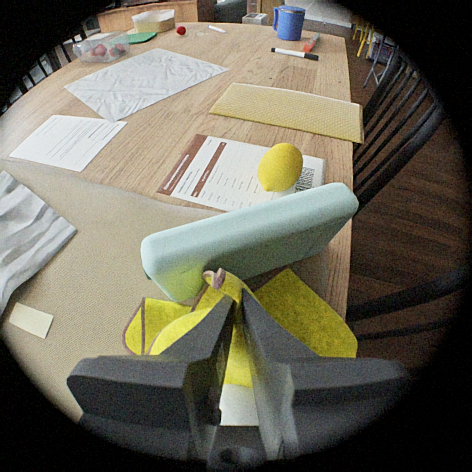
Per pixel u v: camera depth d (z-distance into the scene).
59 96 0.492
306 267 0.231
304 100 0.414
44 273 0.234
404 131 1.600
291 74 0.496
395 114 0.526
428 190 1.255
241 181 0.305
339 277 0.226
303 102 0.410
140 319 0.204
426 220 1.132
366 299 0.919
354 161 0.696
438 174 1.335
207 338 0.074
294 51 0.559
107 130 0.385
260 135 0.361
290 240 0.164
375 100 0.659
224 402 0.117
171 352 0.066
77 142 0.371
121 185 0.308
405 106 1.835
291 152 0.256
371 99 0.667
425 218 1.140
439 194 1.236
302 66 0.526
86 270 0.235
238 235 0.143
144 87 0.475
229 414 0.110
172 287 0.161
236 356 0.123
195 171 0.318
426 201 1.207
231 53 0.583
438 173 1.340
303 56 0.556
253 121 0.384
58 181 0.314
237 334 0.112
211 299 0.189
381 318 0.870
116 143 0.363
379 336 0.345
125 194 0.287
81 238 0.257
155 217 0.270
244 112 0.395
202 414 0.057
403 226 1.116
